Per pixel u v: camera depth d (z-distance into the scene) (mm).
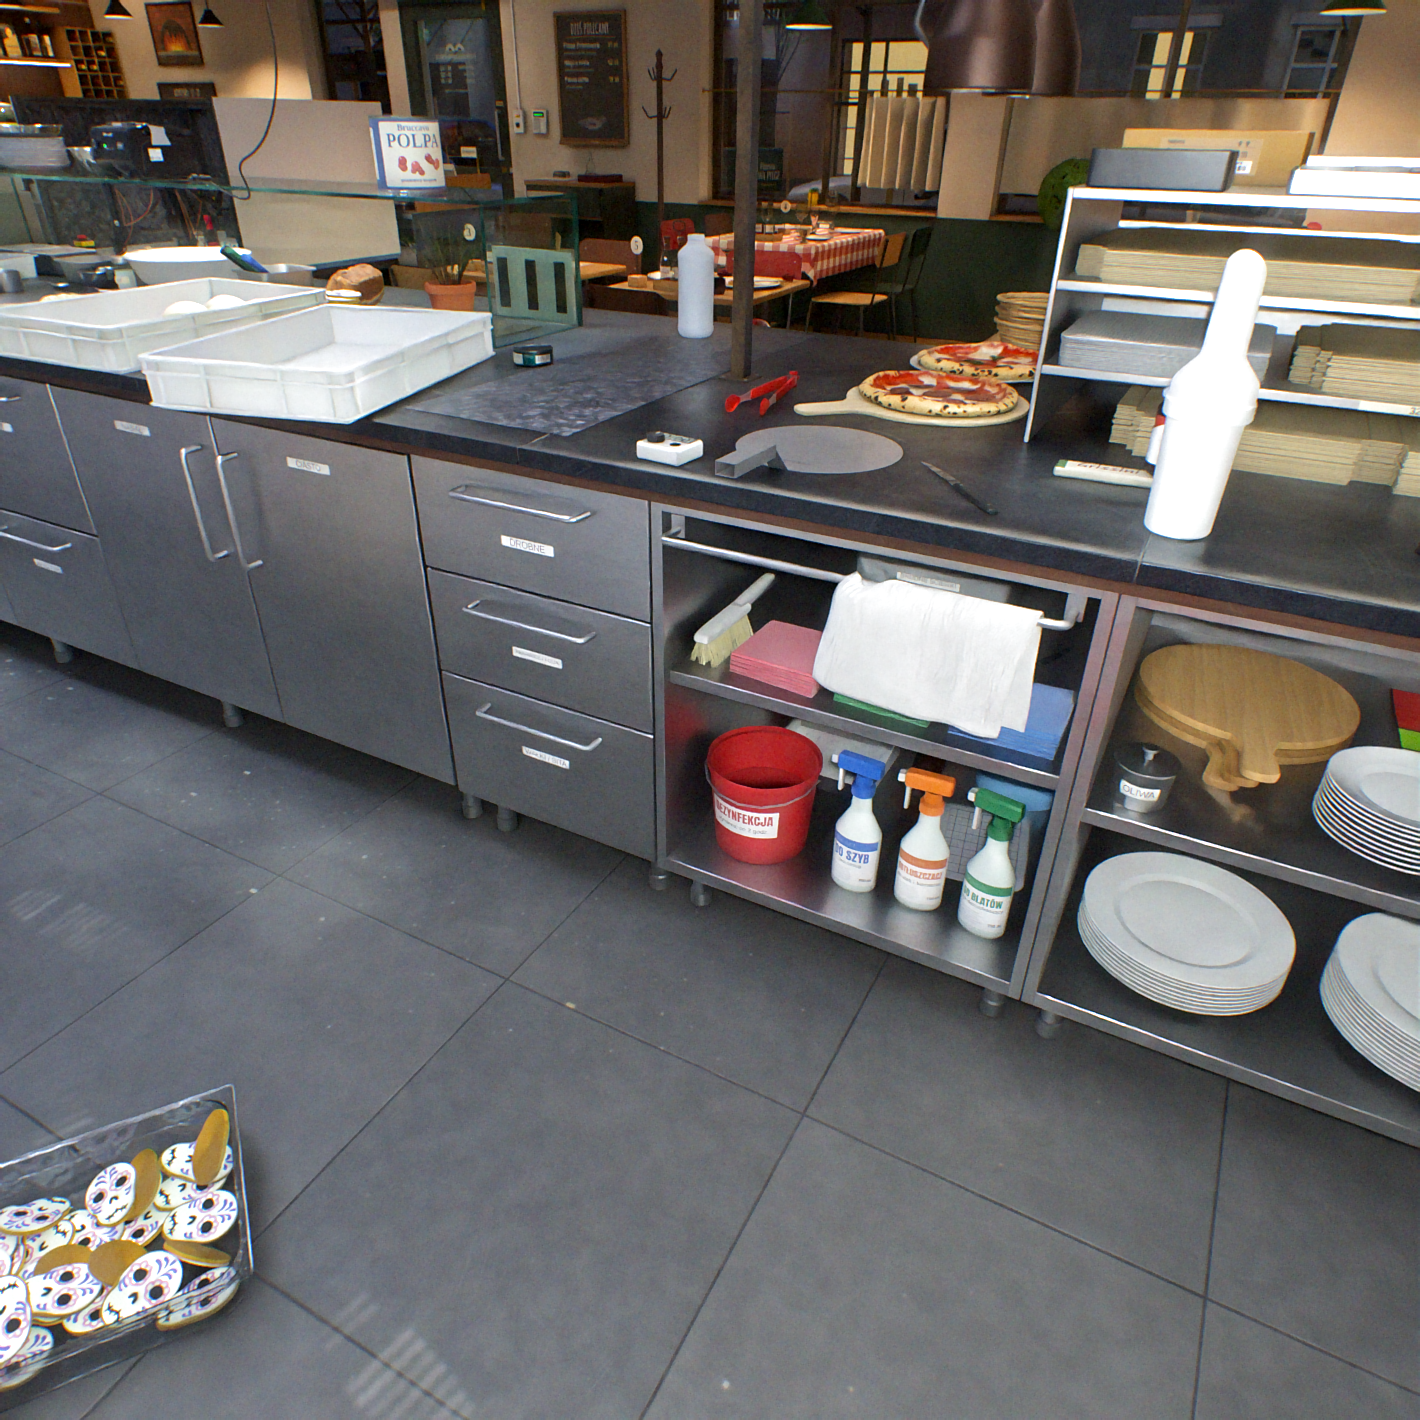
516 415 1736
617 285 4321
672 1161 1512
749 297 1931
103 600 2449
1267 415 1567
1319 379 1446
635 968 1856
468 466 1678
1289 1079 1465
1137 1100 1619
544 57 7306
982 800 1611
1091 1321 1318
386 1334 1292
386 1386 1239
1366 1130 1576
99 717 2600
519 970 1847
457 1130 1554
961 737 1521
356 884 2048
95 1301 1310
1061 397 1814
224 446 1960
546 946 1902
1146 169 1404
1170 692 1648
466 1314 1315
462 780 2081
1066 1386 1250
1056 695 1565
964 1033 1734
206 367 1680
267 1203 1445
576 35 7109
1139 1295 1348
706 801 1992
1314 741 1522
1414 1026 1430
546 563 1693
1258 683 1679
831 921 1753
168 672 2456
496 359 2146
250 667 2271
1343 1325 1318
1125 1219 1442
